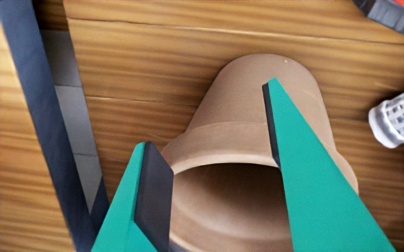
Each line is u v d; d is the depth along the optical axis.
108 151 0.504
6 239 0.550
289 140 0.137
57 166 0.482
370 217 0.106
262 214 0.416
